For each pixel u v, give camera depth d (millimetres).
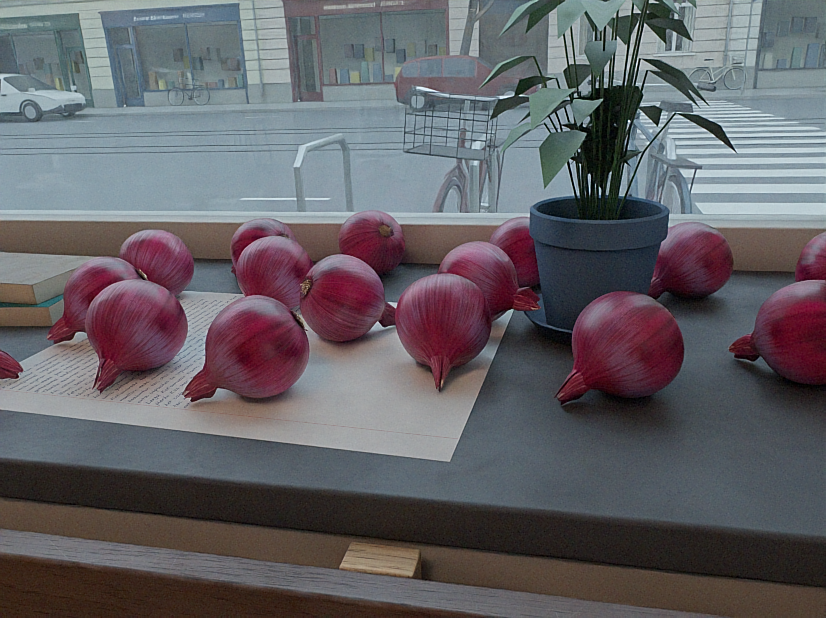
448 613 362
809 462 430
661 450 449
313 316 616
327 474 438
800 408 495
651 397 519
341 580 387
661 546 384
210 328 520
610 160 598
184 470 448
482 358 598
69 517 481
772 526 373
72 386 576
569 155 516
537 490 413
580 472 429
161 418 517
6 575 425
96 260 653
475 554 418
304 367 533
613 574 402
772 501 394
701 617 352
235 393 552
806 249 667
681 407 503
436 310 539
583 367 503
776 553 371
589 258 576
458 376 566
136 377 588
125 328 556
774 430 467
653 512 389
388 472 437
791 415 486
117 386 573
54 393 565
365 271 622
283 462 453
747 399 510
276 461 454
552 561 408
